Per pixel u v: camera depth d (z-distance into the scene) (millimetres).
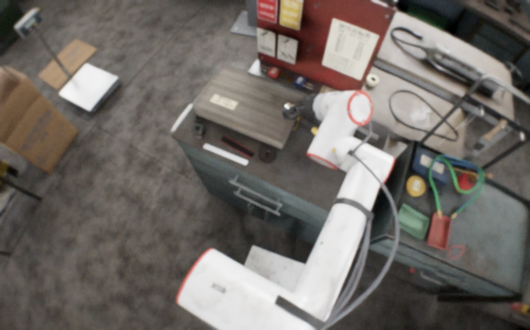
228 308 385
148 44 2499
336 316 404
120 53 2454
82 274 1605
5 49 2600
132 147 2025
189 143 1088
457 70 836
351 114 595
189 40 2515
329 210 987
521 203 1000
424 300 1591
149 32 2578
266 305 392
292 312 392
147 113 2151
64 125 1899
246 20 2629
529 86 2203
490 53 1852
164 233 1759
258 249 1027
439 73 856
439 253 918
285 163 1061
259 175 1038
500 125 734
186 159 1987
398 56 878
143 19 2677
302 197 1006
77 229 1735
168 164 1968
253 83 1137
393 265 1519
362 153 587
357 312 1572
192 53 2437
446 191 1023
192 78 2307
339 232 488
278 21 887
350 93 598
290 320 385
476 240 936
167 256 1696
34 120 1599
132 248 1705
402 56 880
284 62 1054
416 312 1560
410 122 1185
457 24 2288
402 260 1095
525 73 2302
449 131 1173
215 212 1831
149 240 1734
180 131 1110
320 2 741
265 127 1048
